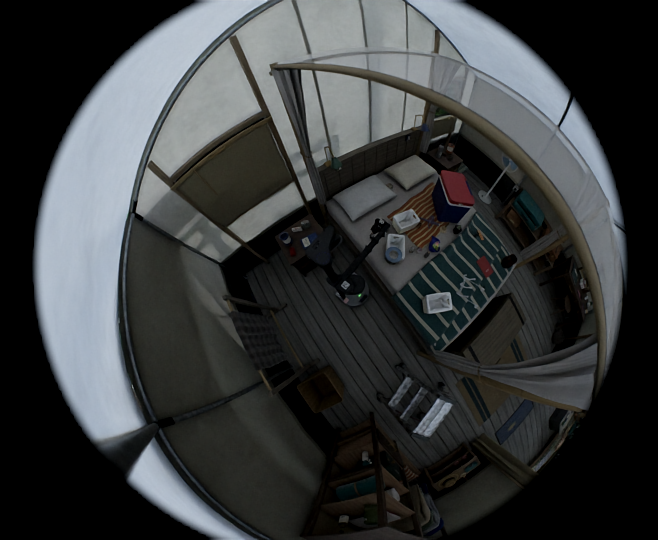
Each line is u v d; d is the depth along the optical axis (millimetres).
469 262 1501
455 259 1536
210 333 1149
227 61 444
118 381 186
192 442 410
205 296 1359
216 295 1531
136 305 614
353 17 359
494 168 1955
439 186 1530
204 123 732
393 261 1438
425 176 1795
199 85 489
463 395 1498
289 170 1438
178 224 1195
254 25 274
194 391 680
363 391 1771
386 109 1333
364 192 1766
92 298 137
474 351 1319
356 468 977
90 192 84
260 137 1005
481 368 622
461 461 929
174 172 848
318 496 533
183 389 618
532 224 1463
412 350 1837
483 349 1300
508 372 396
